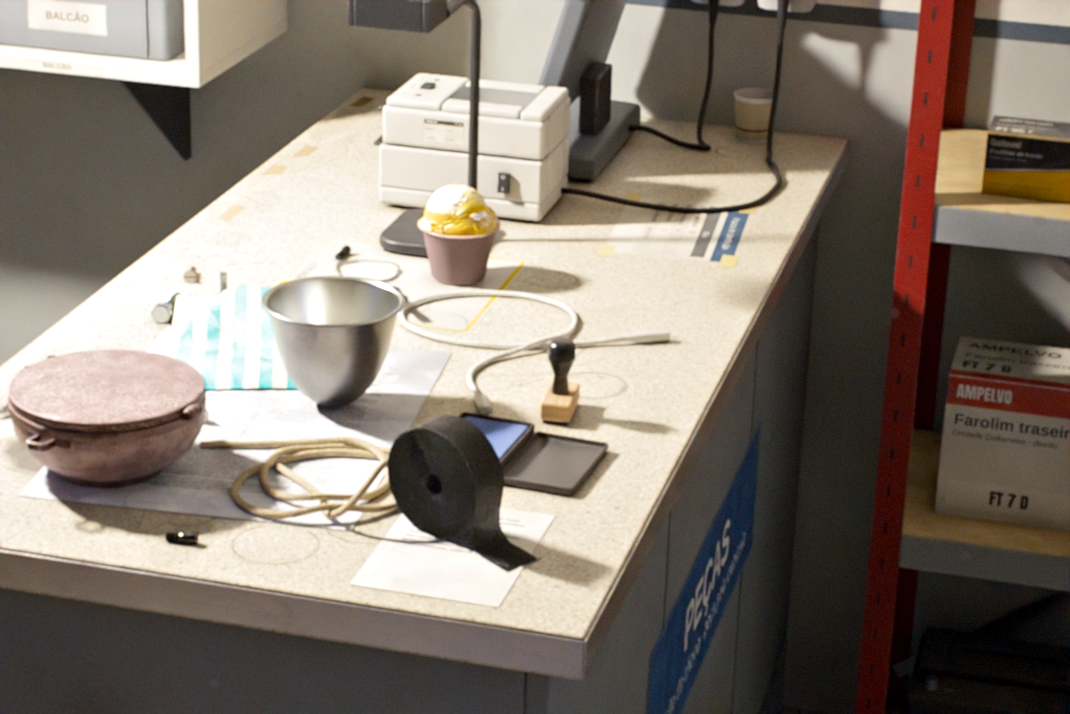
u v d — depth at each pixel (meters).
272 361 2.364
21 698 2.061
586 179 2.956
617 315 2.540
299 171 2.974
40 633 2.032
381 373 2.367
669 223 2.829
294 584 1.945
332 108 3.373
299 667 1.975
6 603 2.030
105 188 3.512
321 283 2.310
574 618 1.905
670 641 2.462
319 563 1.981
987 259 3.200
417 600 1.926
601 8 2.960
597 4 2.918
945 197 2.857
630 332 2.494
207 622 1.983
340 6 3.316
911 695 3.131
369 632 1.925
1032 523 3.017
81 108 3.477
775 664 3.381
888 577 3.009
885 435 2.943
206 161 3.454
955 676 3.174
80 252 3.561
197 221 2.783
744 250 2.748
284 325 2.216
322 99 3.372
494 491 2.005
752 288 2.630
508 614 1.908
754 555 3.019
